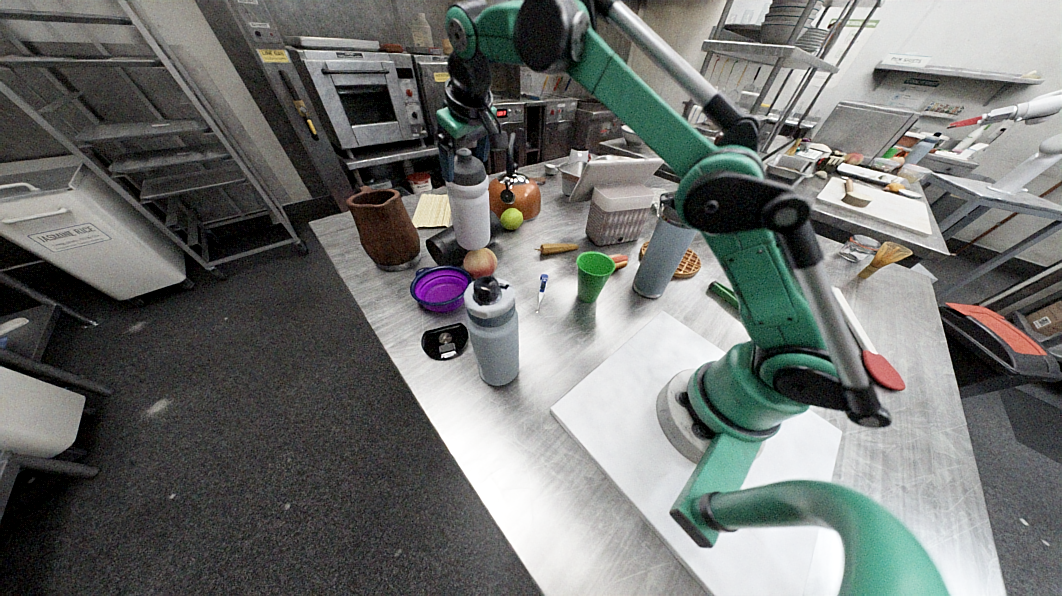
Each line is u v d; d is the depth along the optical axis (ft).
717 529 0.727
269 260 6.238
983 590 0.975
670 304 2.035
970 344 3.903
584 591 0.919
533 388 1.466
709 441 1.125
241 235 6.897
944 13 7.243
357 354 4.596
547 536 1.020
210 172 5.244
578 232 2.718
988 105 7.429
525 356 1.611
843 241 3.747
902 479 1.244
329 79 4.864
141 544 2.721
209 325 4.793
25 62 3.104
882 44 8.200
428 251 2.135
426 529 3.018
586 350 1.674
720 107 0.694
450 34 0.790
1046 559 3.151
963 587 0.978
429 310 1.821
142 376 4.017
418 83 6.066
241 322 4.895
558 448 1.254
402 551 2.868
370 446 3.589
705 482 0.894
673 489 1.112
